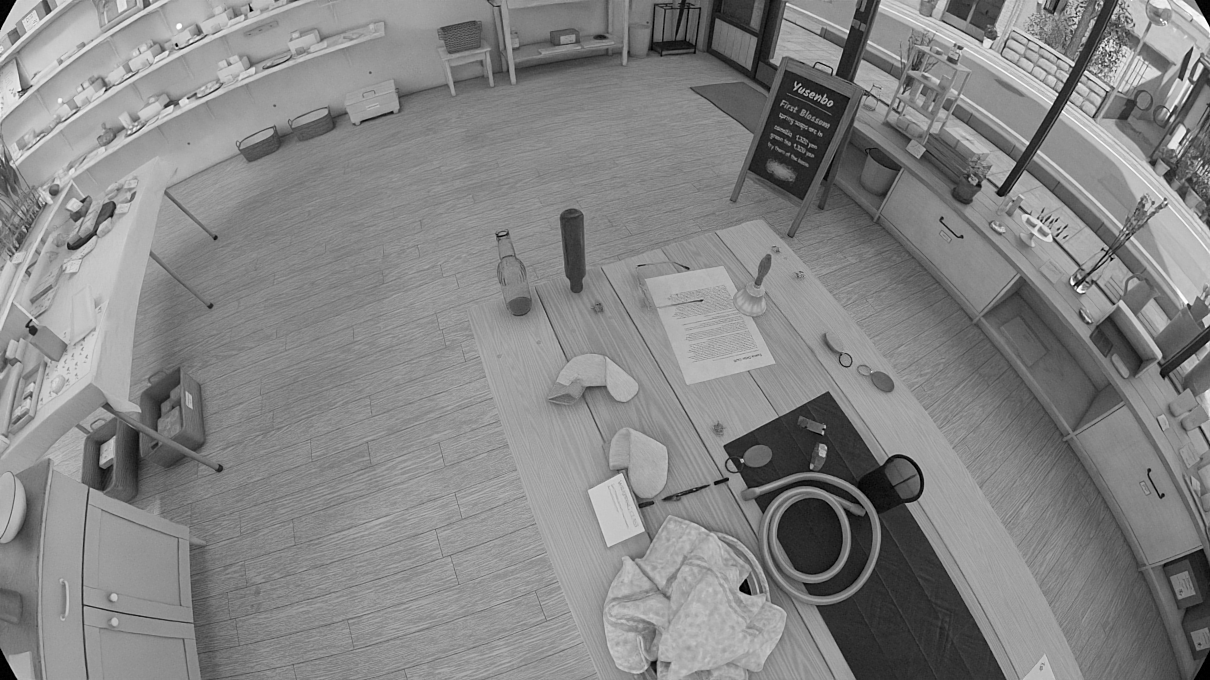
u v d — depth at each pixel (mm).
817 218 2324
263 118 2831
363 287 1972
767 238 1110
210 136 2667
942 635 544
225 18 1974
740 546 640
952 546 637
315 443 1494
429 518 1359
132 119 2135
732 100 3210
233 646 1010
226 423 1514
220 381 1635
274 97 2756
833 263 2107
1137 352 1245
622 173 2519
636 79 3415
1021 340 1704
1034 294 1838
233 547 1219
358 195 2431
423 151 2710
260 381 1645
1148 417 1047
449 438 1536
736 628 509
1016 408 1592
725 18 3476
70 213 1290
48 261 1182
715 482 726
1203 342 927
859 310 1923
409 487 1419
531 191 2405
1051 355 1681
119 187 1480
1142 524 1034
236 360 1706
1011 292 1836
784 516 693
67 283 1076
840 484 706
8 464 639
